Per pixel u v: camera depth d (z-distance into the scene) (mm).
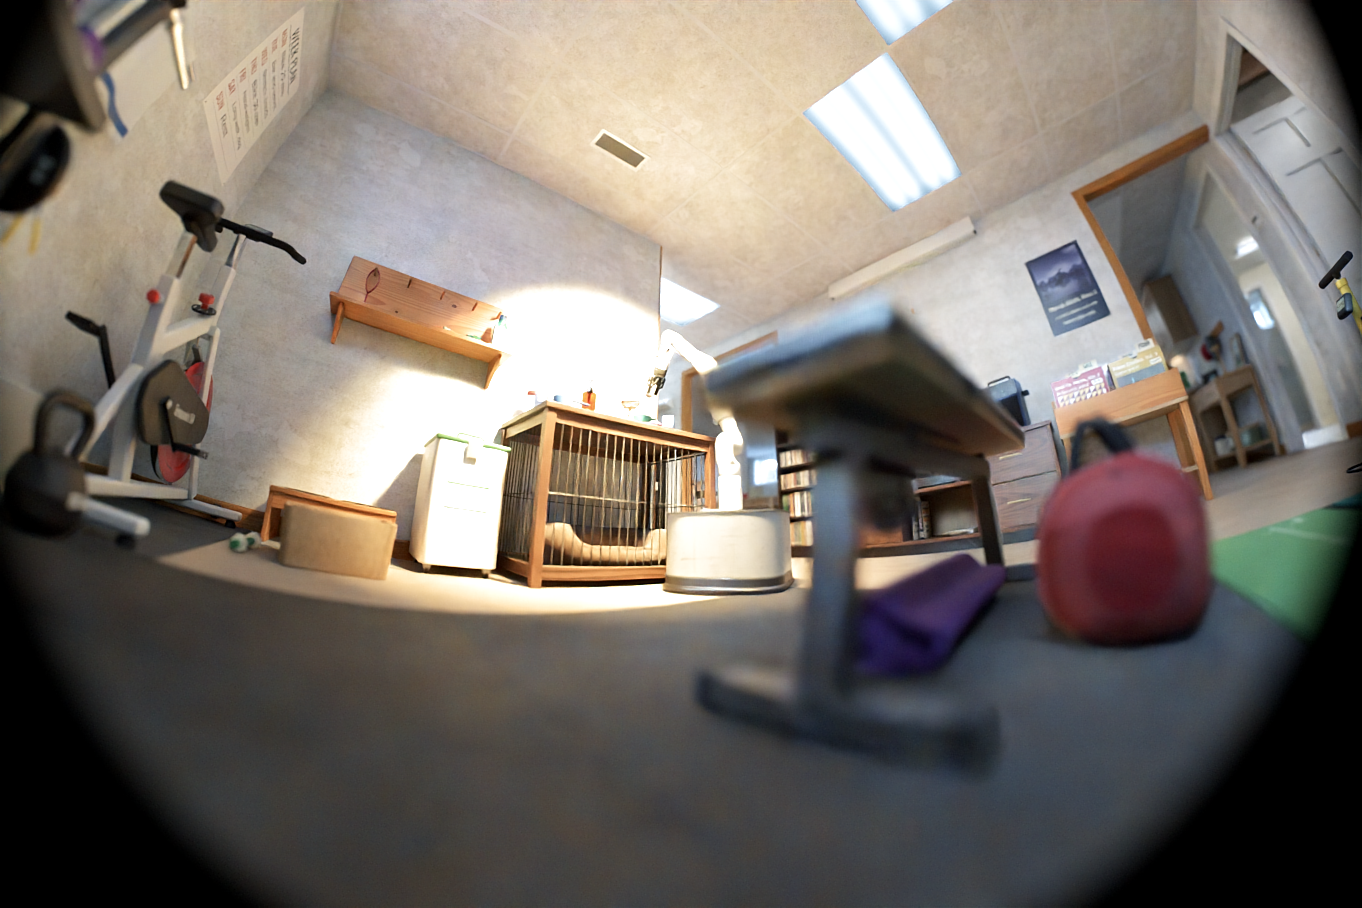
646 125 2283
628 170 2596
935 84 1878
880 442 514
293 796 121
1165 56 1276
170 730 110
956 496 2356
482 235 2277
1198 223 2015
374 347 1691
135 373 576
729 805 202
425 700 323
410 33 1651
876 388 457
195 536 676
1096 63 1491
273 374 1343
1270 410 1408
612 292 2789
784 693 333
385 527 993
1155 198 2225
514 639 626
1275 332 2918
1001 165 2299
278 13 998
